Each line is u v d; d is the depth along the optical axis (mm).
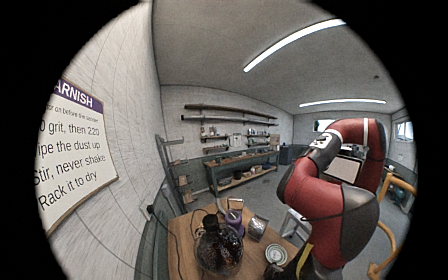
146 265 164
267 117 2896
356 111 1303
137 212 260
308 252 88
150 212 330
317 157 163
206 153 2204
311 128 3440
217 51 738
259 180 2762
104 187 134
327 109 2294
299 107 2833
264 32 367
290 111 3495
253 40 525
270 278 141
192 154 2031
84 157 74
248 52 758
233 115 2279
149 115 638
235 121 2365
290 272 106
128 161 281
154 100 835
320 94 1487
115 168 189
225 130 2291
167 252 309
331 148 159
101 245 66
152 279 143
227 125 2278
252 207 1658
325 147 165
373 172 98
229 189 2436
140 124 438
